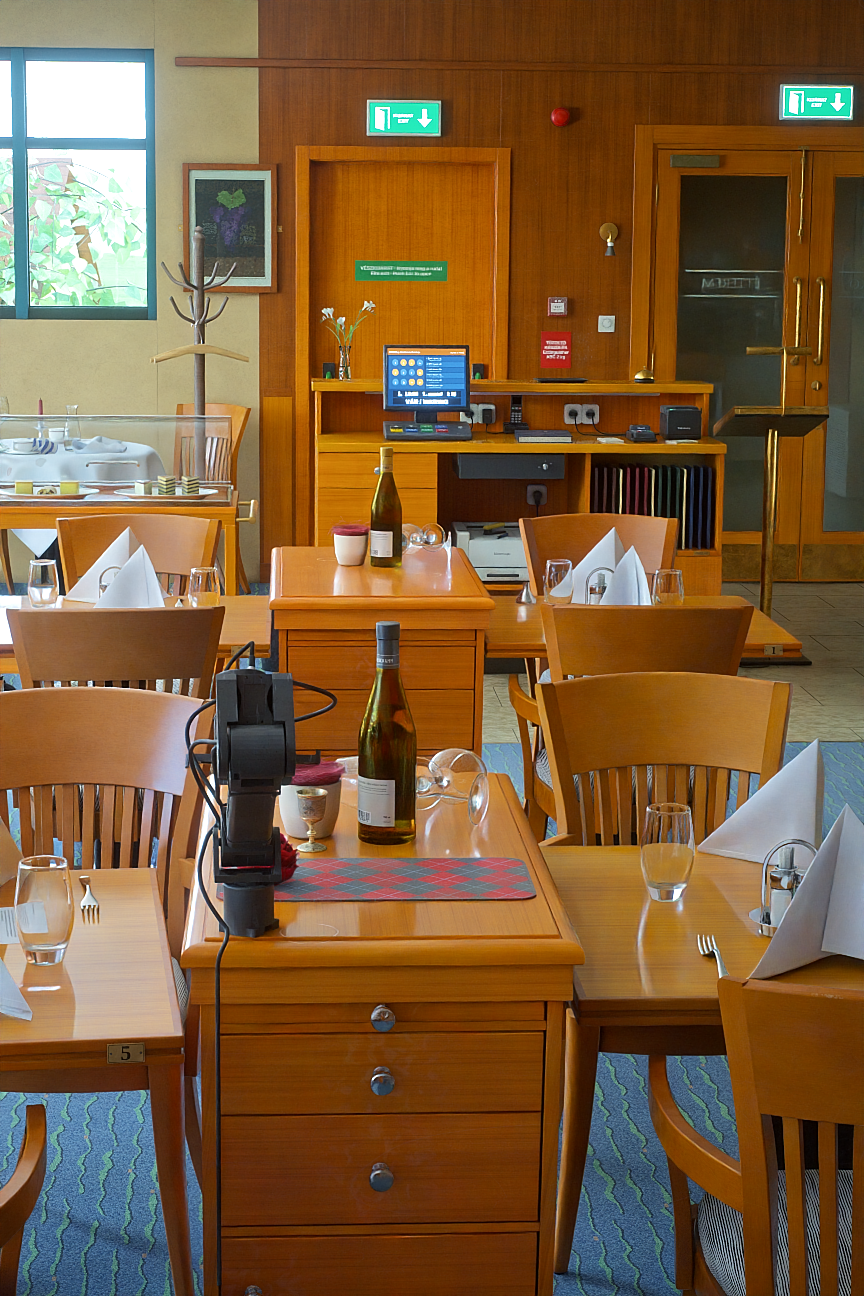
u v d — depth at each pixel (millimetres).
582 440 9371
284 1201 2904
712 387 9607
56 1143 4467
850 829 3112
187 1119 4139
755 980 2550
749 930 3270
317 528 9237
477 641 5597
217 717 2606
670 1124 2817
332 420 9747
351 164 11619
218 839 2832
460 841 3280
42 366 11611
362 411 9748
